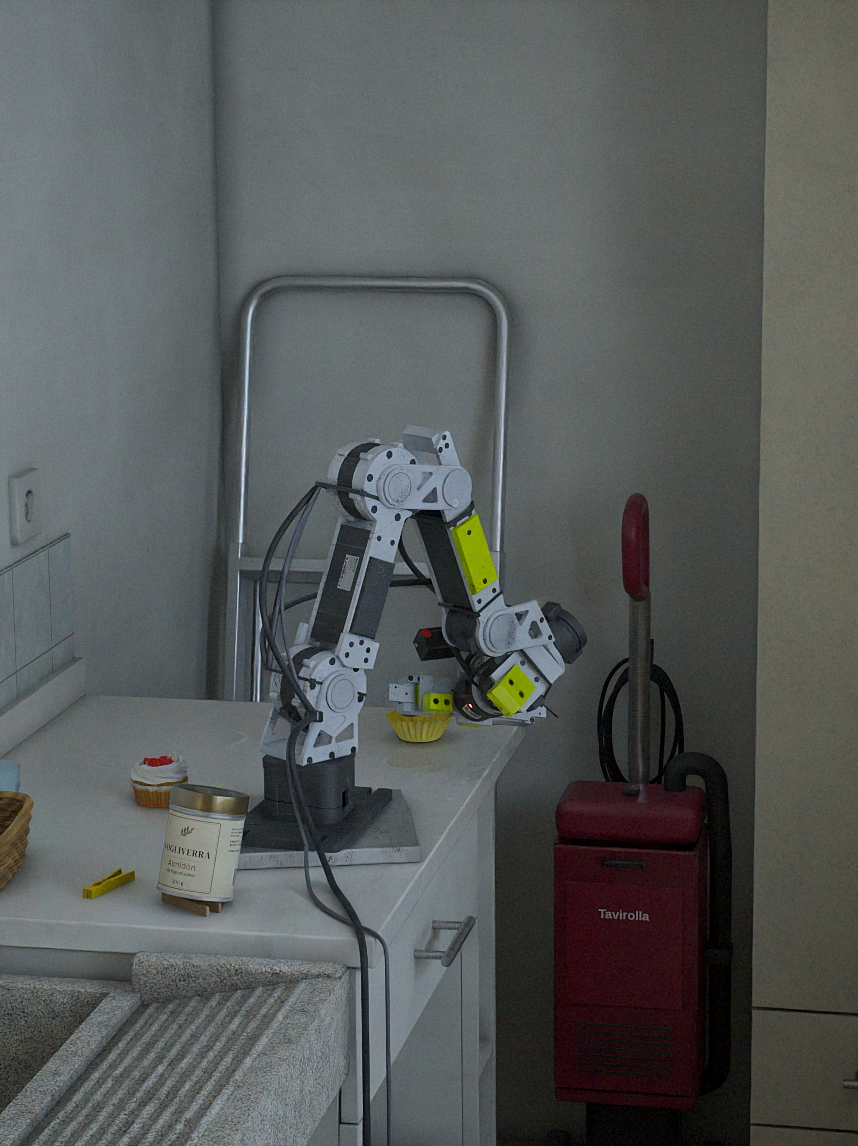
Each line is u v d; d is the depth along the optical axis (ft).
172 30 12.683
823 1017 12.211
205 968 8.413
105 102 11.757
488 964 11.370
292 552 9.442
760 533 11.828
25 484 10.817
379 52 13.198
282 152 13.394
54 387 11.224
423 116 13.217
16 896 8.912
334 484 9.446
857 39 11.329
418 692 10.304
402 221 13.342
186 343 13.060
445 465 9.558
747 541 13.312
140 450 12.398
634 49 12.948
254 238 13.511
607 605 13.520
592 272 13.202
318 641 9.540
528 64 13.064
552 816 13.800
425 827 9.626
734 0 12.808
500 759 10.620
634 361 13.247
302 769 9.340
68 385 11.395
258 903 8.816
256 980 8.386
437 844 9.433
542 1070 14.088
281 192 13.436
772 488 11.778
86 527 11.682
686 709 13.545
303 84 13.305
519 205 13.209
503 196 13.216
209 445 13.504
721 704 13.503
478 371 13.415
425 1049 10.742
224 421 13.733
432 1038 10.727
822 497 11.741
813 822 12.039
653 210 13.082
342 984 8.330
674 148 13.003
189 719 11.143
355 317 13.487
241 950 8.555
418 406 13.512
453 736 10.841
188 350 13.096
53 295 11.177
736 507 13.290
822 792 12.004
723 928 12.937
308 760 9.313
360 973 8.574
